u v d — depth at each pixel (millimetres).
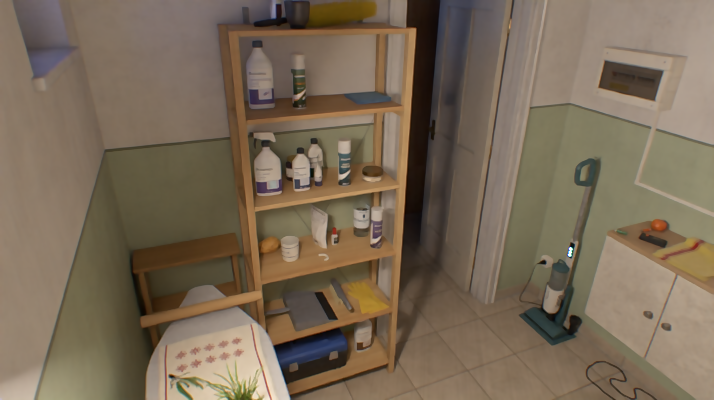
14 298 682
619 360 2545
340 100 1889
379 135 2133
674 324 1902
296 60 1666
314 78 1933
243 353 1409
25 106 878
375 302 2292
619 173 2368
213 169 1917
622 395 2366
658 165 2167
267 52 1812
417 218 4123
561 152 2708
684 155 2048
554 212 2834
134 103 1694
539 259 3023
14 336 660
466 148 2880
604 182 2462
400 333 2751
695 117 1980
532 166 2684
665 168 2138
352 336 2579
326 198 1848
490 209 2778
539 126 2575
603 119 2408
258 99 1703
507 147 2547
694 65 1952
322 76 1943
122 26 1580
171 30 1646
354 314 2229
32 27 1325
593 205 2552
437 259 3441
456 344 2677
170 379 1310
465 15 2676
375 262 2446
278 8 1639
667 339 1942
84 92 1498
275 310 2156
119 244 1693
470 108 2778
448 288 3173
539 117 2547
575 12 2349
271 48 1812
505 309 2978
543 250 2975
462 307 2988
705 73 1917
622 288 2112
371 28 1657
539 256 3018
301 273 1951
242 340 1460
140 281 1866
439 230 3377
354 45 1945
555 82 2489
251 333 1490
